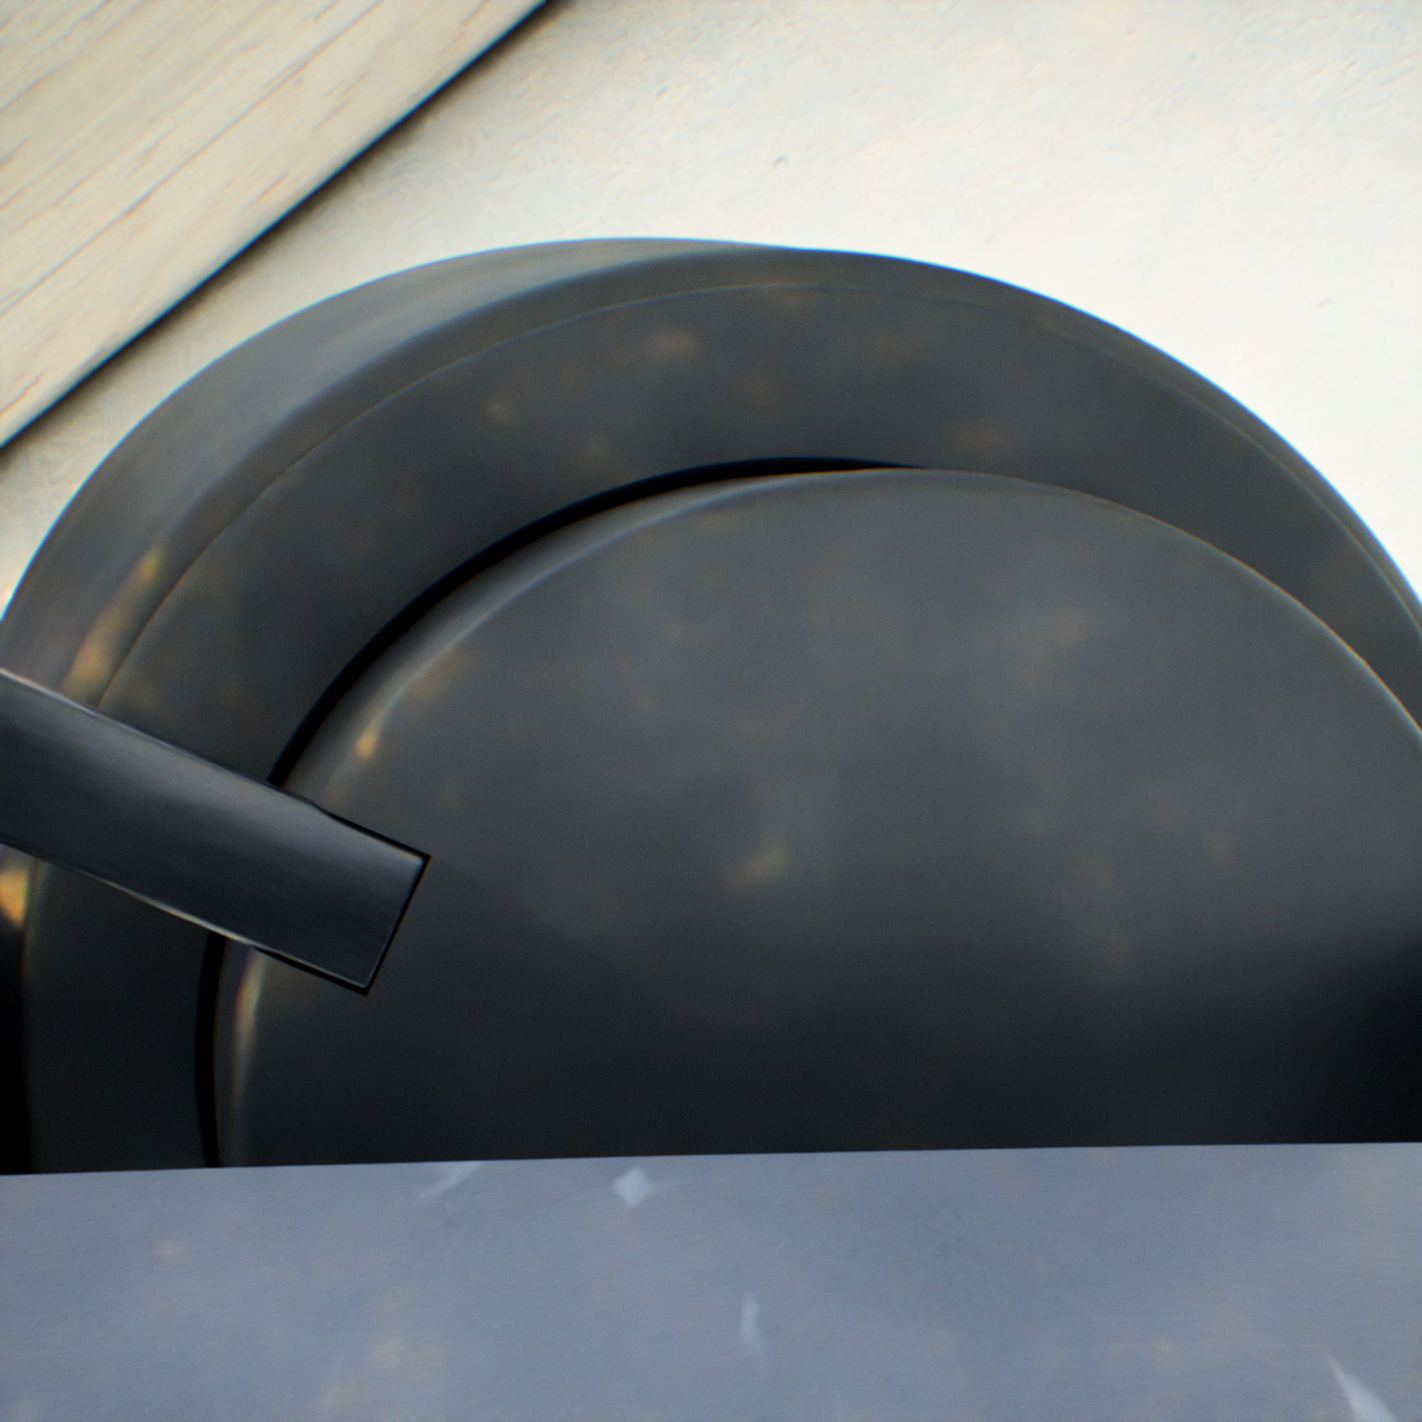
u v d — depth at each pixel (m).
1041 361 0.161
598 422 0.157
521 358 0.156
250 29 0.485
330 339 0.181
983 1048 0.143
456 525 0.157
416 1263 0.084
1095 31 0.422
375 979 0.137
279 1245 0.087
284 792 0.136
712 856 0.139
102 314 0.507
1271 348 0.369
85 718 0.132
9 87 0.478
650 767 0.138
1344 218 0.374
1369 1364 0.074
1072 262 0.398
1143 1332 0.076
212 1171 0.100
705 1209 0.090
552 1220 0.089
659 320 0.157
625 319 0.157
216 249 0.507
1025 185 0.412
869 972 0.141
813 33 0.460
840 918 0.141
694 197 0.453
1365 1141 0.148
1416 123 0.377
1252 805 0.144
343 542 0.156
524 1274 0.082
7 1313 0.081
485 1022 0.138
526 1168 0.099
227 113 0.493
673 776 0.138
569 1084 0.139
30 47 0.475
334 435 0.155
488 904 0.137
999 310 0.163
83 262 0.500
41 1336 0.078
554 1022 0.139
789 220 0.437
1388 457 0.349
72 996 0.157
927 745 0.140
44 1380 0.074
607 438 0.157
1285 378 0.365
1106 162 0.406
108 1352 0.076
